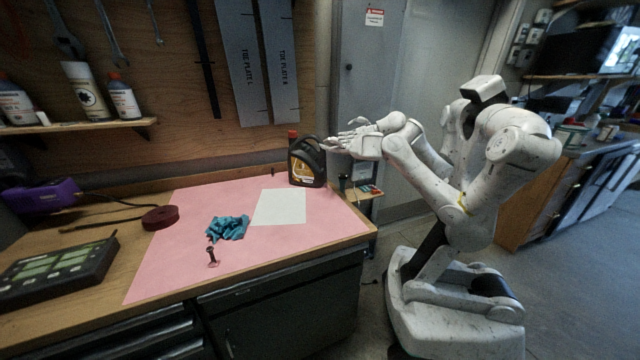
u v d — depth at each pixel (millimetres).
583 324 1264
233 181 1104
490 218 748
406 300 1033
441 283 1133
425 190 697
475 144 667
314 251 677
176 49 827
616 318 1297
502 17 1463
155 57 814
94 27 724
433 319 931
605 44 1359
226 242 703
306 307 841
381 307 1349
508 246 1767
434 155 917
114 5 720
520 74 1697
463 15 1419
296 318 847
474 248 818
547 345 1166
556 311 1331
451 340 868
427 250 965
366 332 1219
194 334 669
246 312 718
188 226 778
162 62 827
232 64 890
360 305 1360
